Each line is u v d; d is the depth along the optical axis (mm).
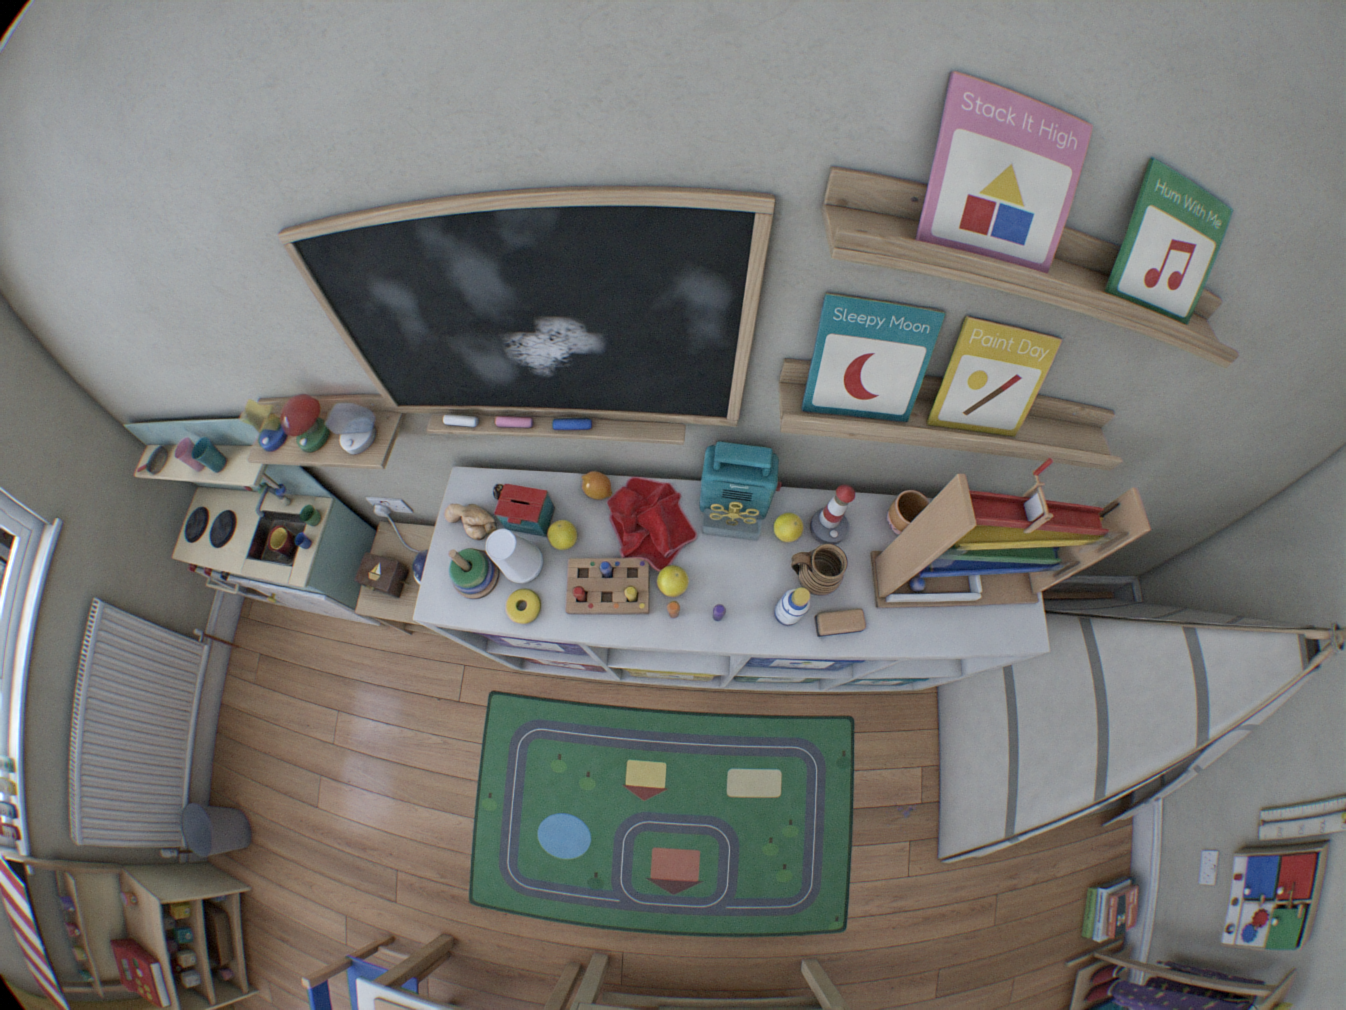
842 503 1004
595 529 1095
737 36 364
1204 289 495
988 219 468
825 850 1430
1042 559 884
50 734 561
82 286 482
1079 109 350
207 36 220
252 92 326
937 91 386
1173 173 360
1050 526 732
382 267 623
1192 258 431
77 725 672
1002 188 438
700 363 821
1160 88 277
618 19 348
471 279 659
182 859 1012
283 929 1096
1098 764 1022
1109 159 391
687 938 1289
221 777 1340
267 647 1621
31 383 557
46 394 633
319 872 1252
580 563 1034
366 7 283
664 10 340
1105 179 417
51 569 693
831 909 1333
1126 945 1097
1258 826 759
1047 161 403
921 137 442
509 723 1586
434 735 1550
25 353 504
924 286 642
